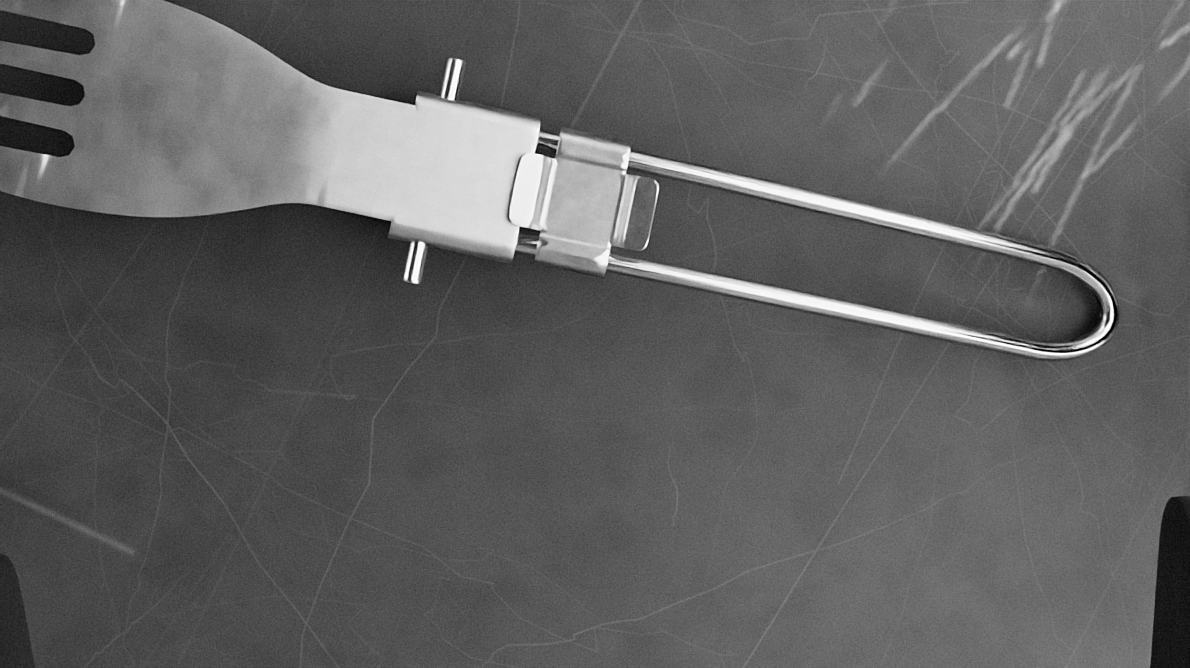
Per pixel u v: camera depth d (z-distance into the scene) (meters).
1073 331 0.273
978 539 0.273
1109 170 0.272
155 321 0.264
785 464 0.270
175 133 0.250
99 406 0.263
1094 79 0.272
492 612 0.268
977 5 0.270
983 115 0.271
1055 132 0.272
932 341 0.271
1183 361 0.274
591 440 0.268
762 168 0.269
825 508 0.271
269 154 0.250
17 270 0.262
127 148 0.250
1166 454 0.274
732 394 0.270
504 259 0.254
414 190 0.252
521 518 0.268
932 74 0.270
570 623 0.269
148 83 0.250
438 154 0.252
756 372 0.270
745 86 0.269
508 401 0.267
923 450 0.272
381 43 0.265
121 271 0.263
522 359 0.267
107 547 0.264
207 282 0.264
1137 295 0.273
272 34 0.264
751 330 0.269
